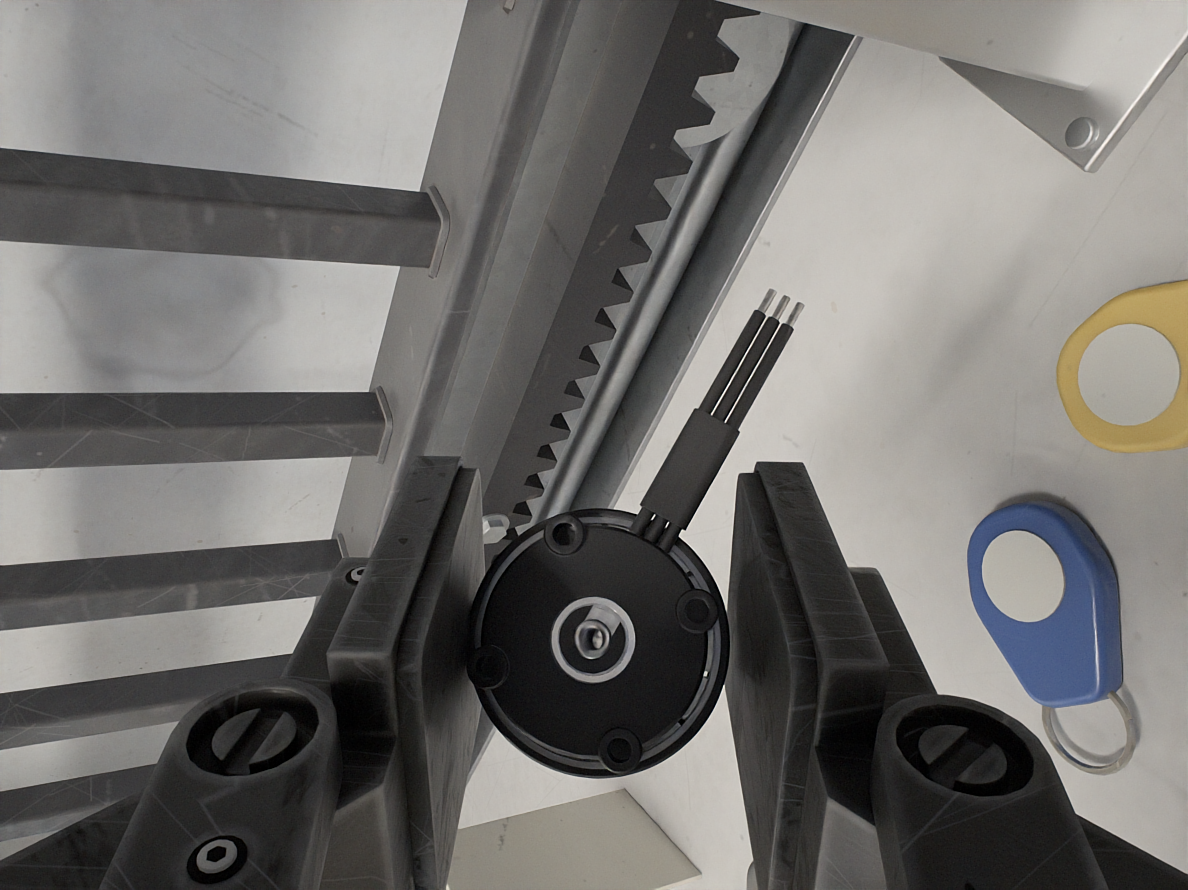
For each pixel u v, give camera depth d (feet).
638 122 0.676
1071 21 0.564
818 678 0.246
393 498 1.006
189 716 0.234
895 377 0.772
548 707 0.320
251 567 1.087
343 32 1.420
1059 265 0.645
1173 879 0.211
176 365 1.741
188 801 0.208
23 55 1.284
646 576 0.325
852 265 0.810
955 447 0.723
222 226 0.749
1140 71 0.581
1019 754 0.228
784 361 0.888
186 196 0.725
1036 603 0.636
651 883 1.002
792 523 0.306
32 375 1.644
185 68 1.374
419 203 0.832
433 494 0.325
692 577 0.334
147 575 1.035
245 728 0.232
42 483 1.823
